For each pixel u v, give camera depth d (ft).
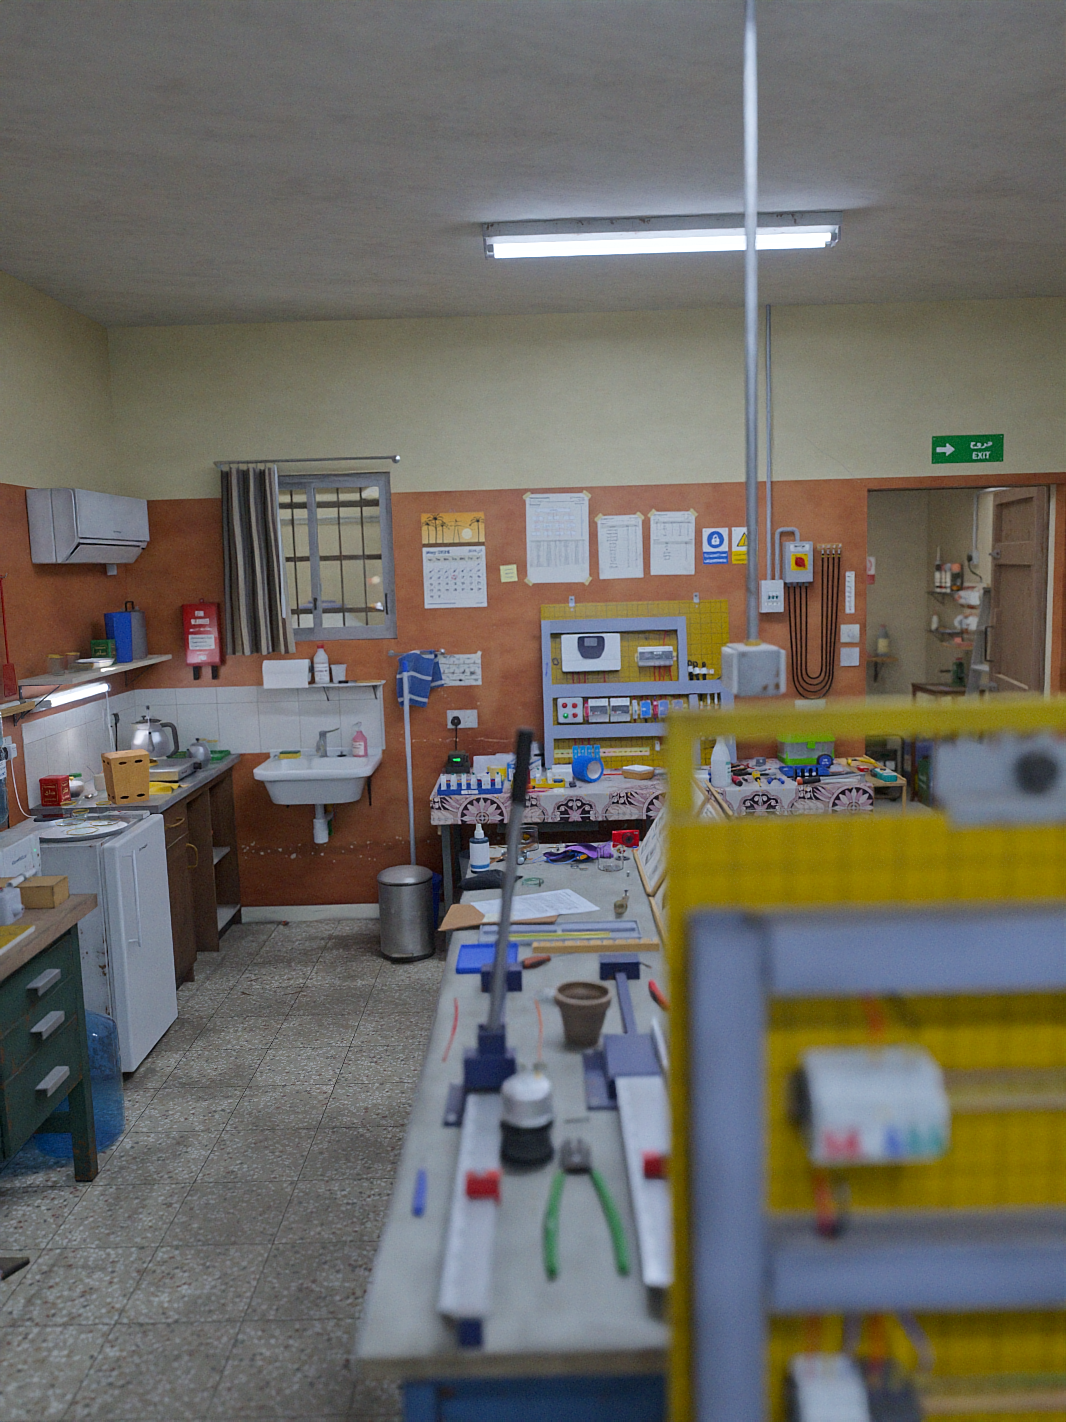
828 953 3.160
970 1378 3.517
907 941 3.154
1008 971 3.163
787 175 11.215
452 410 17.264
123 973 12.451
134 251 13.160
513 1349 4.308
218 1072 12.840
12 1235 9.766
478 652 17.741
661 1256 4.618
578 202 11.859
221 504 17.156
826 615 17.509
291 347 17.160
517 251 12.785
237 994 15.202
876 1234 3.353
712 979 3.173
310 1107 11.935
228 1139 11.312
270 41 8.058
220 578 17.623
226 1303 8.769
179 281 14.563
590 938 8.859
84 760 15.815
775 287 15.852
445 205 11.827
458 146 10.179
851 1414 3.364
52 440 15.097
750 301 7.524
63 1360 8.185
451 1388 4.584
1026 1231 3.470
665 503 17.423
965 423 17.234
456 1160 5.693
